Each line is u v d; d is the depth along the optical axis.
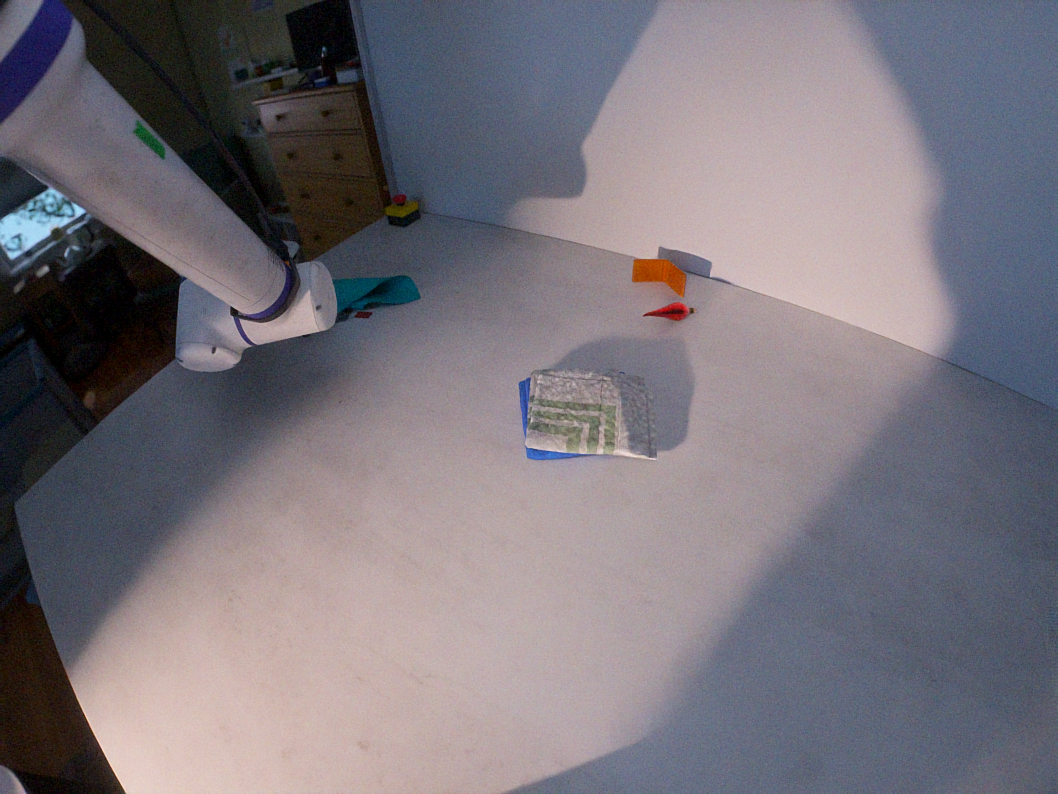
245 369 0.861
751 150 0.739
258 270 0.463
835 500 0.569
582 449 0.639
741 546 0.542
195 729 0.399
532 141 0.976
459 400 0.755
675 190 0.879
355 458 0.684
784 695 0.409
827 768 0.344
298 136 1.772
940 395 0.682
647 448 0.643
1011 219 0.519
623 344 0.825
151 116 2.551
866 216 0.688
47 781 0.630
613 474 0.636
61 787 0.659
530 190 1.072
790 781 0.344
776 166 0.731
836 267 0.783
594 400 0.695
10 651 1.111
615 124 0.849
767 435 0.660
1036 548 0.453
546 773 0.383
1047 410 0.624
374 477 0.657
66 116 0.180
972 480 0.553
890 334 0.791
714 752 0.379
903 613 0.444
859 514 0.549
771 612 0.477
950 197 0.571
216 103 2.779
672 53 0.693
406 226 1.252
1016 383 0.659
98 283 2.691
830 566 0.505
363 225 1.937
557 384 0.724
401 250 1.149
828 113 0.616
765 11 0.559
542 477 0.641
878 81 0.533
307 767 0.383
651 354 0.802
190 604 0.515
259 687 0.444
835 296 0.820
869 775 0.328
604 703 0.430
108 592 0.518
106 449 0.728
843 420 0.665
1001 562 0.455
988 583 0.440
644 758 0.385
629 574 0.532
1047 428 0.595
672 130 0.796
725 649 0.456
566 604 0.513
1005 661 0.366
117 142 0.227
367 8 0.914
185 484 0.662
